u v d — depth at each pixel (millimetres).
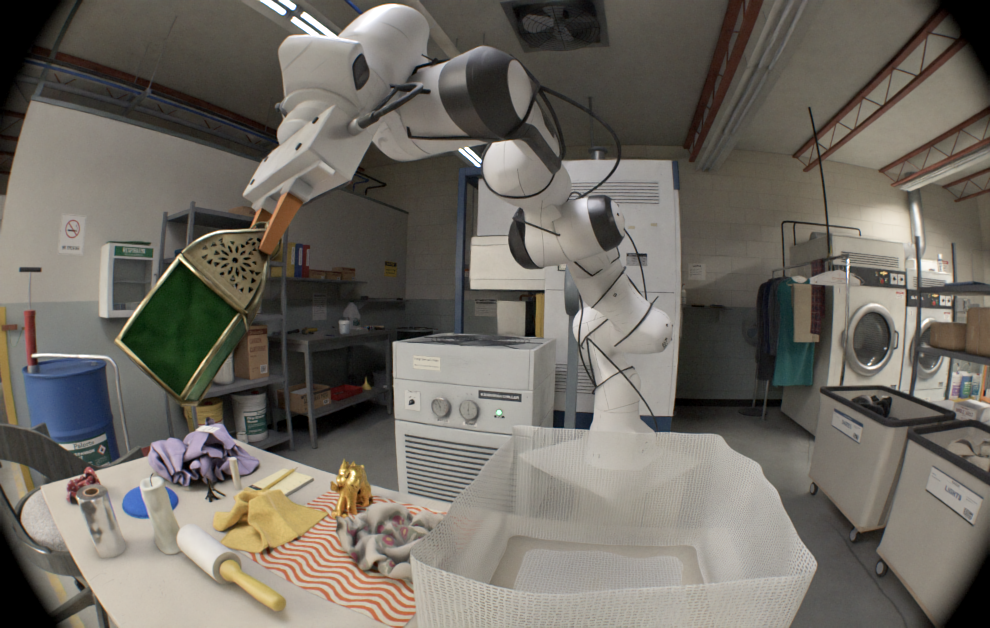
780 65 1827
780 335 2958
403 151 390
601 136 4328
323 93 256
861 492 1282
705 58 2400
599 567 482
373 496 686
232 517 483
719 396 4311
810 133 3165
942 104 1530
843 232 3716
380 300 4642
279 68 2571
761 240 4093
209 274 206
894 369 2482
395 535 518
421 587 245
